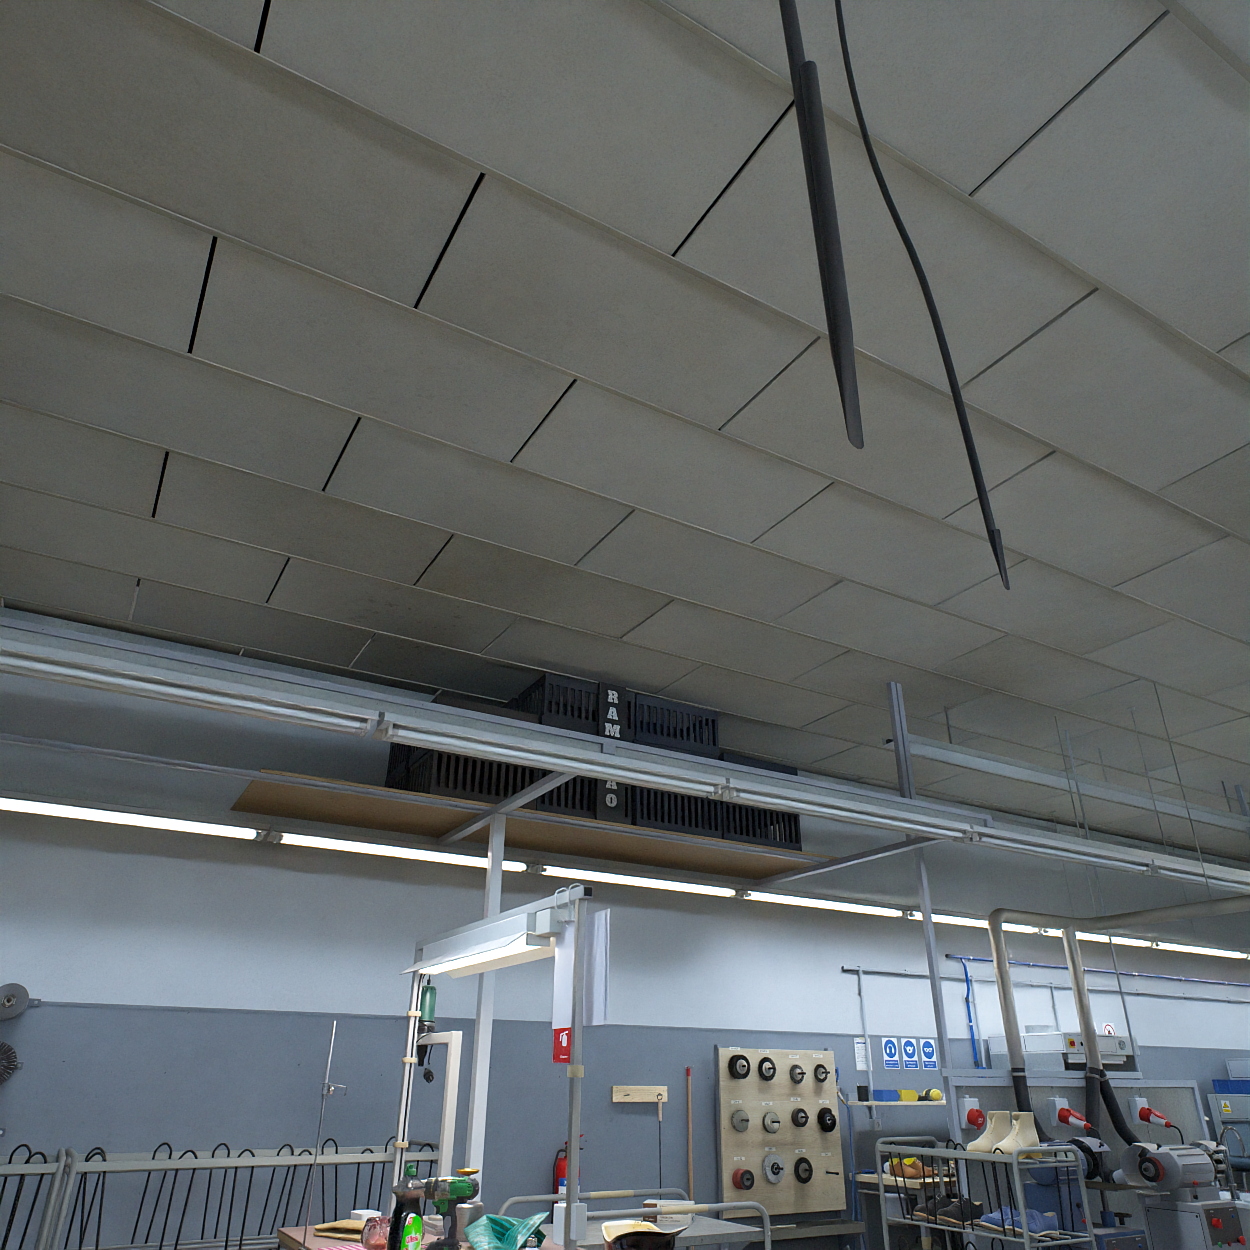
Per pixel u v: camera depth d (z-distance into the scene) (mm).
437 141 2425
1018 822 8408
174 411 3427
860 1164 6417
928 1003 7286
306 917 5194
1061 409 3374
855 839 7552
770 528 4131
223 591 4691
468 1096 5272
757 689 5819
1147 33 2168
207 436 3559
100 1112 4400
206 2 2120
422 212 2631
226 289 2891
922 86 2286
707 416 3428
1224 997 9303
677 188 2553
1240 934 9875
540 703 5369
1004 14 2130
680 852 5727
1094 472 3720
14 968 4440
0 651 2814
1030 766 6141
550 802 5570
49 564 4462
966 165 2483
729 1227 3655
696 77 2270
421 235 2702
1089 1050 5252
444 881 5675
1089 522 4052
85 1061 4444
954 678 5607
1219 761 7028
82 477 3809
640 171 2506
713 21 2150
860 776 7423
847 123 2365
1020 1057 4925
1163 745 6710
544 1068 5553
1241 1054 9091
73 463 3721
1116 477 3735
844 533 4153
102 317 3004
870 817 4410
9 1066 4241
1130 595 4642
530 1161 5310
